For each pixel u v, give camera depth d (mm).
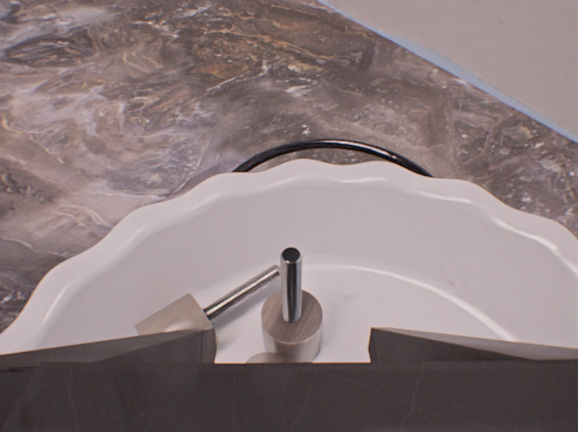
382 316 208
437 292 217
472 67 401
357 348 198
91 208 292
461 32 396
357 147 243
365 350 197
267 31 462
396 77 400
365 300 214
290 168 211
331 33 458
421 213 207
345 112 364
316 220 218
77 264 174
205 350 117
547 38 330
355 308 211
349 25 471
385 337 116
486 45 378
